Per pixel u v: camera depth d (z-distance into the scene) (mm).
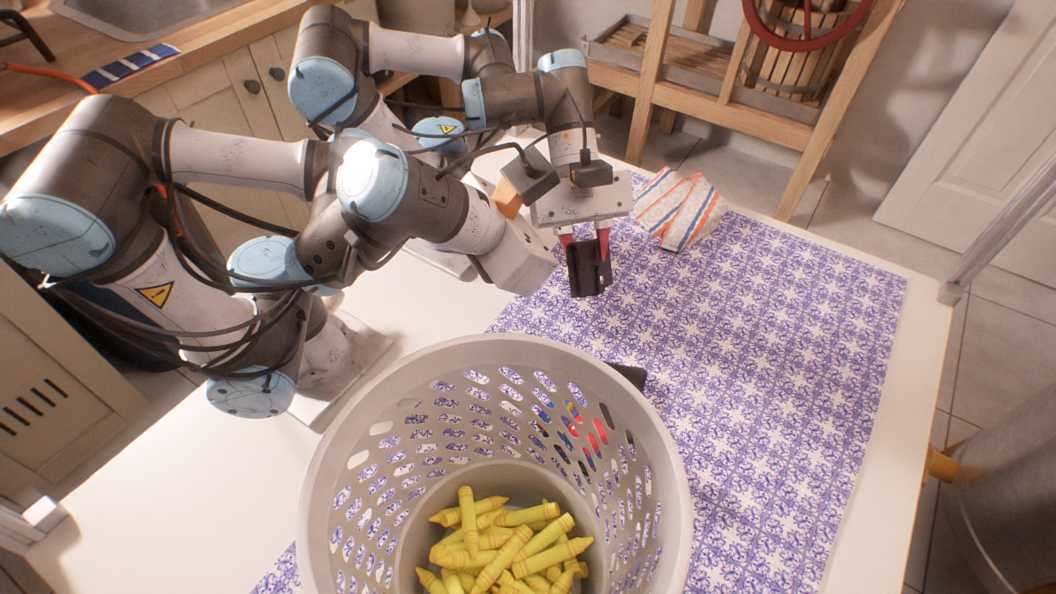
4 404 1201
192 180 522
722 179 2404
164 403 1644
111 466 721
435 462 729
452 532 670
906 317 911
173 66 1170
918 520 1460
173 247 471
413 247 979
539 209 687
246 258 667
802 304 921
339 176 432
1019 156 1819
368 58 697
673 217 1025
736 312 907
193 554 653
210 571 641
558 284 940
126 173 465
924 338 883
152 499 694
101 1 1399
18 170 1536
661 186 1056
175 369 1723
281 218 1634
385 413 481
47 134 1033
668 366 835
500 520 628
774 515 692
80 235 413
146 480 710
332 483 430
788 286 947
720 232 1033
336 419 435
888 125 2142
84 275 439
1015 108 1746
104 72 1114
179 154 499
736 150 2548
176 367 1720
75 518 677
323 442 422
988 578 1008
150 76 1140
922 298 939
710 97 2015
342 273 441
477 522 598
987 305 1957
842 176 2367
